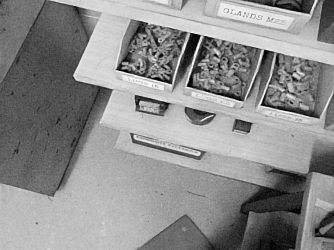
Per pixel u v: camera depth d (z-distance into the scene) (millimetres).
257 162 1069
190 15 449
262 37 440
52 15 962
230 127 1103
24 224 1497
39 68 980
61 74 1147
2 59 818
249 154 1073
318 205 780
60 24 1028
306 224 765
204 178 1591
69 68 1200
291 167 1063
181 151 1385
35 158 1143
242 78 749
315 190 792
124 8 454
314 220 768
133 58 757
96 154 1615
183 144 1086
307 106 713
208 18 448
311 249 747
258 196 1570
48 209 1521
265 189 1582
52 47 1021
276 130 1104
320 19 450
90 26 1232
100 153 1617
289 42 438
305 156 1077
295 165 1066
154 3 451
